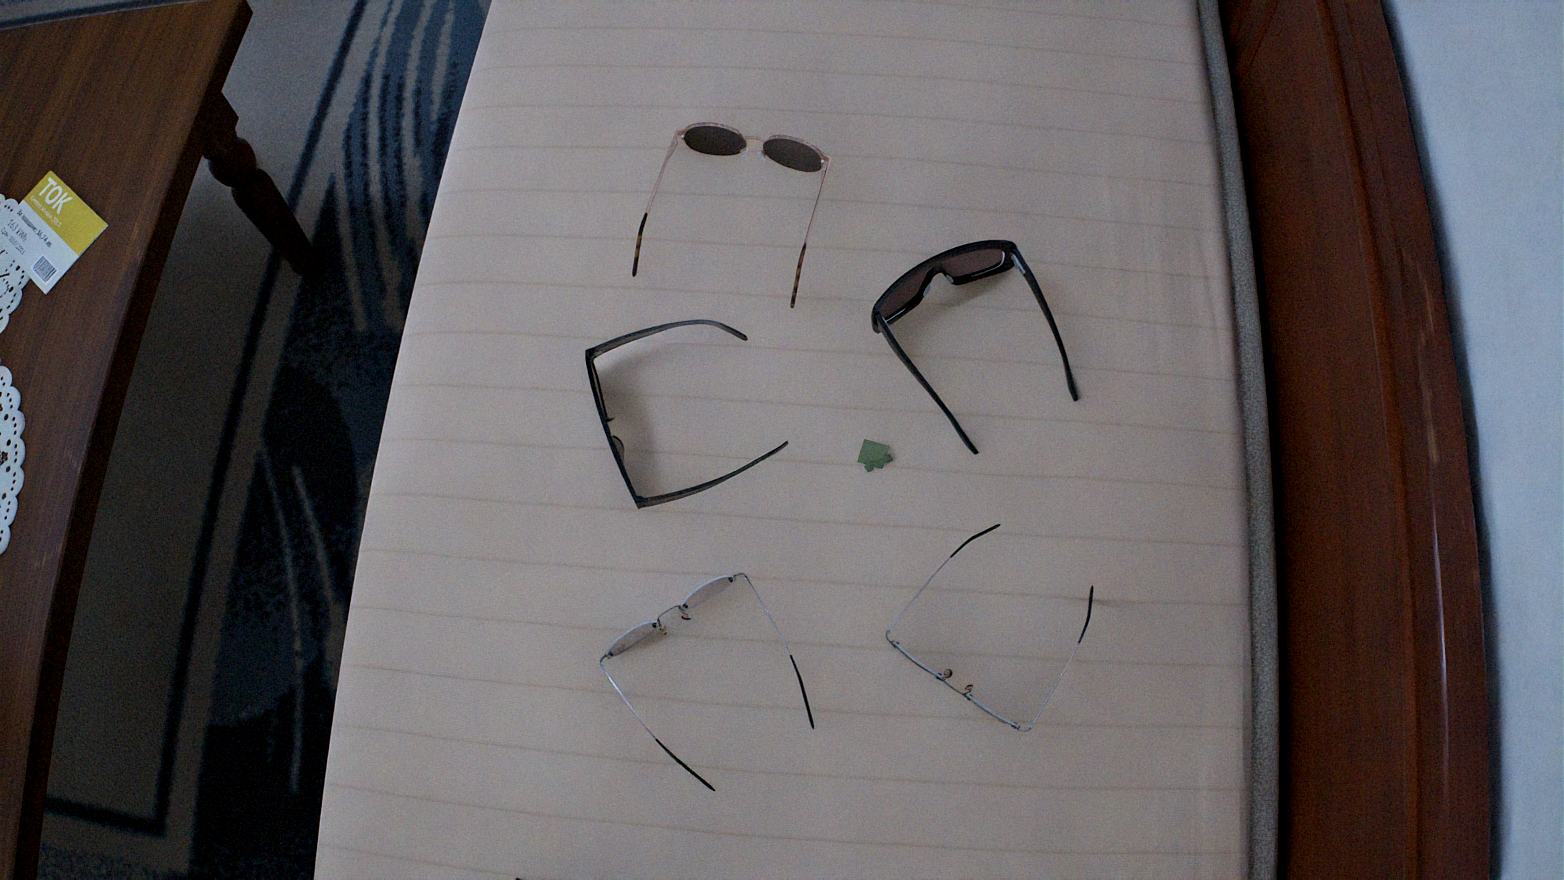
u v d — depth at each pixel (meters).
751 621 0.963
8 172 1.177
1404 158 0.807
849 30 1.162
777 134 1.067
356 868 0.895
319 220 1.683
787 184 1.099
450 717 0.936
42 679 0.983
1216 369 1.030
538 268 1.072
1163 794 0.909
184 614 1.482
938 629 0.959
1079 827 0.903
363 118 1.745
